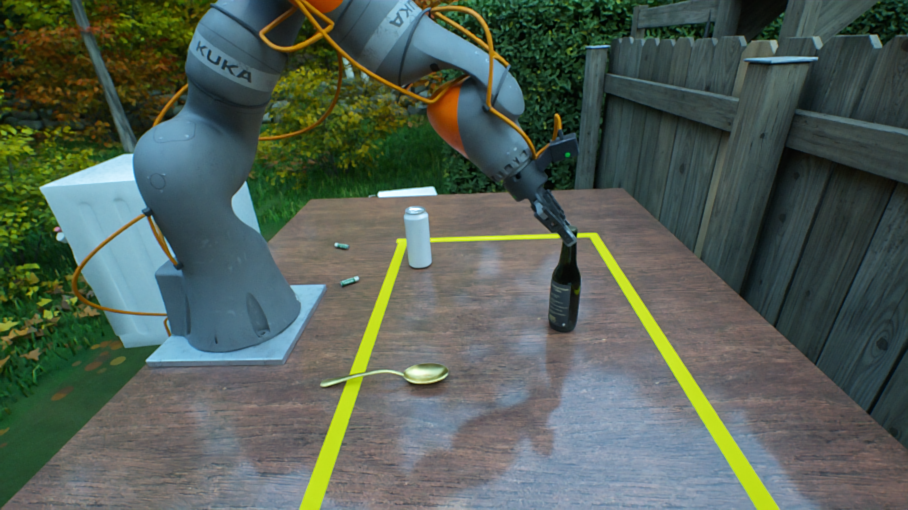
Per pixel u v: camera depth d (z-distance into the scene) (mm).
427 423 682
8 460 1571
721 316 897
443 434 661
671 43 1617
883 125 808
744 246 1137
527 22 2382
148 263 1969
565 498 559
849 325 908
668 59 1645
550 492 567
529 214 1480
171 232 746
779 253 1103
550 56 2433
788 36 1118
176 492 595
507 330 891
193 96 730
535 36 2350
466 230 1381
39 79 6731
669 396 707
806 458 593
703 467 589
